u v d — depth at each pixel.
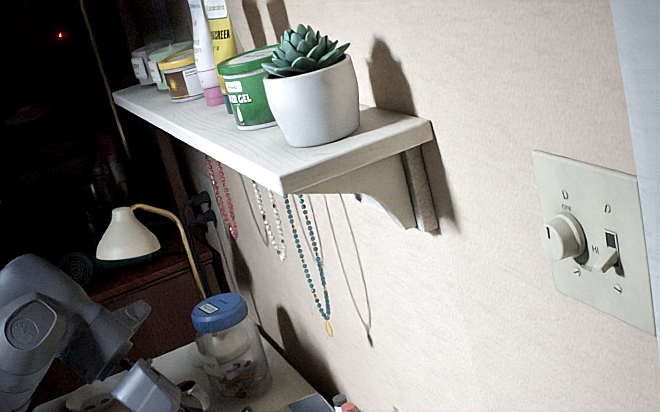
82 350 1.082
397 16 0.774
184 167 1.909
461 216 0.797
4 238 2.120
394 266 0.989
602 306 0.626
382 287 1.047
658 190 0.515
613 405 0.666
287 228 1.332
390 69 0.825
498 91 0.667
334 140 0.793
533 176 0.664
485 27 0.652
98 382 1.598
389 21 0.792
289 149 0.810
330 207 1.119
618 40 0.500
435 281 0.900
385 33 0.807
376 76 0.858
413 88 0.795
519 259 0.727
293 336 1.537
